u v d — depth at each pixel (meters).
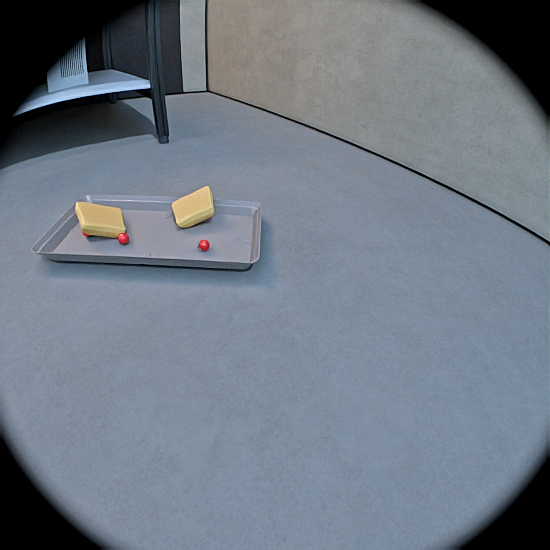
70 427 0.360
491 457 0.379
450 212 0.992
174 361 0.459
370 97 1.274
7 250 0.617
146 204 0.758
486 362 0.513
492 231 0.927
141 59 1.900
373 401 0.441
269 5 1.474
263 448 0.375
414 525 0.313
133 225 0.706
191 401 0.413
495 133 0.928
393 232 0.835
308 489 0.342
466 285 0.684
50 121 1.541
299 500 0.332
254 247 0.647
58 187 0.870
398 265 0.715
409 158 1.252
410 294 0.637
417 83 1.076
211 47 2.105
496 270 0.750
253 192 0.938
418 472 0.364
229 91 2.156
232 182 0.982
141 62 1.915
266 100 1.861
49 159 1.054
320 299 0.598
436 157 1.150
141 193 0.870
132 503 0.306
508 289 0.691
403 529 0.310
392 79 1.152
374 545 0.296
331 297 0.605
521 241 0.904
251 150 1.252
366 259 0.720
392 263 0.718
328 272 0.667
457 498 0.337
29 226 0.697
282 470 0.357
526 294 0.684
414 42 1.001
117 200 0.749
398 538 0.302
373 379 0.470
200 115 1.693
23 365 0.414
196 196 0.724
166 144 1.235
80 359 0.439
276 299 0.585
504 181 0.971
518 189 0.941
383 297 0.621
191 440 0.373
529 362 0.519
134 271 0.606
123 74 1.427
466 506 0.328
